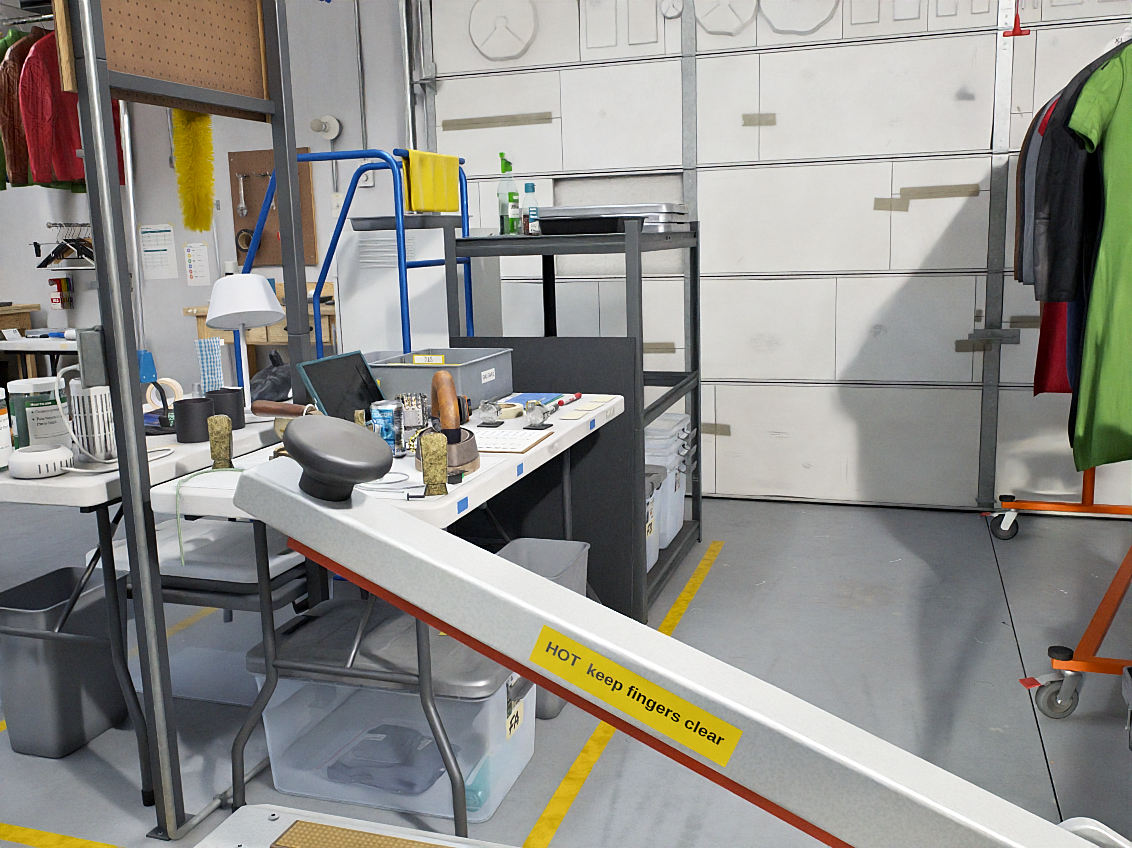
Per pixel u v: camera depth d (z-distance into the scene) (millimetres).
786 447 4424
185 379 5421
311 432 447
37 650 2349
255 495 458
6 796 2260
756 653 2898
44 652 2351
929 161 4045
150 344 5453
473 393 2665
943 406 4188
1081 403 2563
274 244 5078
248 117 2366
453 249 3108
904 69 4015
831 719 418
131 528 1991
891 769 397
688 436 3663
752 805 2135
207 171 2262
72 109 4852
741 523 4182
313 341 4658
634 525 3079
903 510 4300
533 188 3257
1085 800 2116
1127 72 2393
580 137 4471
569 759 2345
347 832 504
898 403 4243
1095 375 2547
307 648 2195
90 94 1800
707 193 4340
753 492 4504
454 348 2968
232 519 3137
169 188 5245
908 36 3992
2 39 4848
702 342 4459
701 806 2137
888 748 412
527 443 2207
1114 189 2450
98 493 1984
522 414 2572
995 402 4122
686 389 3649
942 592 3332
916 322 4164
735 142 4267
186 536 2842
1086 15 3793
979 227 4028
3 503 4889
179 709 2658
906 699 2590
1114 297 2474
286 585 2602
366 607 2114
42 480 2014
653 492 3250
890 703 2571
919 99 4017
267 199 3129
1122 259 2454
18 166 4774
